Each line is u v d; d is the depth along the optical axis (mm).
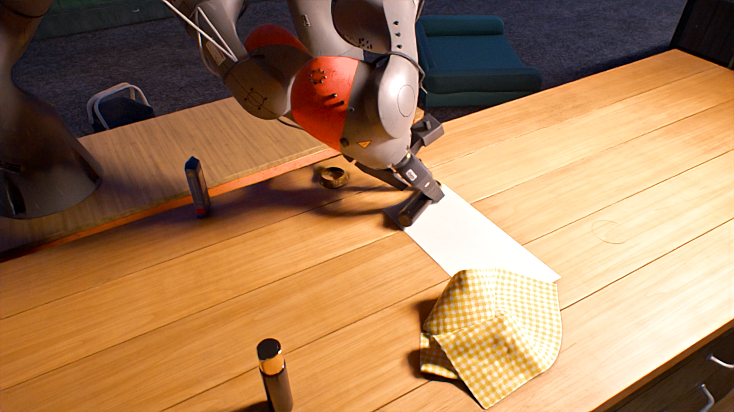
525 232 895
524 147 1104
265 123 1380
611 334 728
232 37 791
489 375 666
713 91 1287
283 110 844
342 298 785
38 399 663
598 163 1053
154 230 912
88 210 1104
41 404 657
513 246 868
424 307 770
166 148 1291
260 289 801
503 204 955
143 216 1136
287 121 1387
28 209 1074
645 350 707
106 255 865
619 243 870
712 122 1172
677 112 1210
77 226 1065
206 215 933
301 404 652
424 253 858
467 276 731
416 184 842
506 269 827
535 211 938
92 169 1164
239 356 708
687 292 786
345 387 669
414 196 977
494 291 746
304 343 723
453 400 653
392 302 778
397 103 669
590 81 1341
